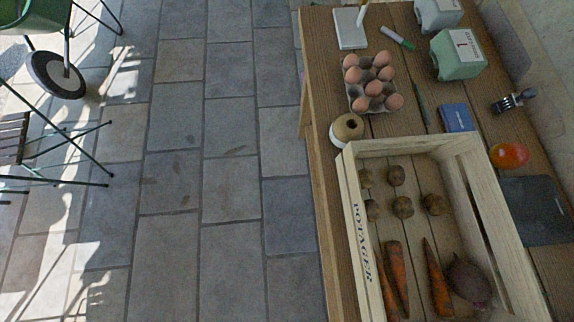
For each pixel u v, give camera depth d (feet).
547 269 1.386
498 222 1.146
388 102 1.567
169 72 5.216
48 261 3.925
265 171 4.518
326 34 1.940
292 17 5.836
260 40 5.575
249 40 5.572
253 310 3.759
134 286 3.831
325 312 3.776
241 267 3.959
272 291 3.851
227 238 4.105
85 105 4.899
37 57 4.008
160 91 5.053
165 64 5.286
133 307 3.735
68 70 4.423
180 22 5.702
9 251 3.965
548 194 1.470
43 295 3.762
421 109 1.726
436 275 1.274
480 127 1.692
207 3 5.934
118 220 4.163
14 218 4.135
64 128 4.675
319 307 3.792
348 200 1.321
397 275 1.266
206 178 4.449
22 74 5.114
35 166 4.456
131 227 4.128
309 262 4.006
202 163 4.549
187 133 4.743
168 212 4.233
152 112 4.884
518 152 1.413
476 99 1.765
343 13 1.954
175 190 4.360
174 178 4.434
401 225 1.420
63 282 3.830
